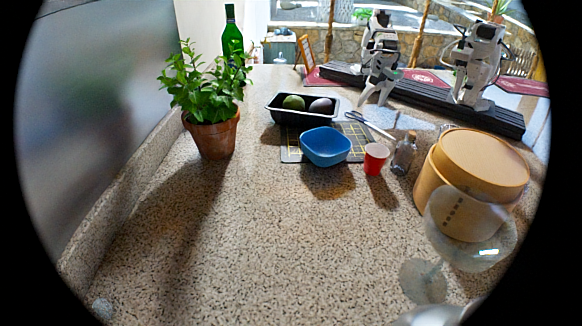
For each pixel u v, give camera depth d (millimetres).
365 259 334
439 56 3452
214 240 359
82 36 291
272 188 454
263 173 488
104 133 348
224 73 391
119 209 365
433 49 3390
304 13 4467
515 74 3432
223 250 346
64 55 264
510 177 296
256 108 729
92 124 322
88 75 310
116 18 359
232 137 509
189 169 495
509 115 625
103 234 323
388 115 700
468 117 658
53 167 252
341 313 272
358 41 3378
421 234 365
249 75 973
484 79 448
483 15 5106
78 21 280
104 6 328
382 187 457
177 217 393
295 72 1008
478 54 442
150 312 264
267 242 359
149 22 460
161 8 503
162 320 257
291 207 416
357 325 259
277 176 481
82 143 302
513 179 292
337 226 384
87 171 311
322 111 624
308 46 1010
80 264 268
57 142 259
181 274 311
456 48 437
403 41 3361
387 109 732
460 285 288
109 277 295
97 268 300
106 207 334
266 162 517
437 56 3454
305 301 286
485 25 426
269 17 3728
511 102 804
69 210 273
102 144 343
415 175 484
